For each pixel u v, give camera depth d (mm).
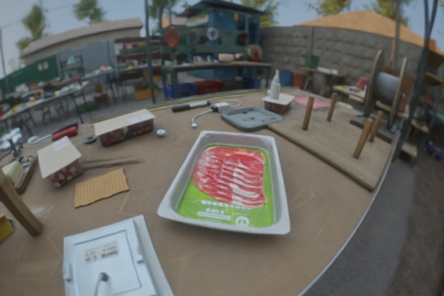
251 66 2300
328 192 233
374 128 334
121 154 323
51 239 142
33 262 104
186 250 165
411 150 1374
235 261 154
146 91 3681
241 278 138
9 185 108
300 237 173
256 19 4584
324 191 236
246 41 2556
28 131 2226
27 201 183
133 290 110
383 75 380
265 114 507
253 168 263
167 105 578
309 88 4463
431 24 94
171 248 166
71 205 199
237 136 347
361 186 236
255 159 290
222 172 265
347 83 3384
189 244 172
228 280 136
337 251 148
